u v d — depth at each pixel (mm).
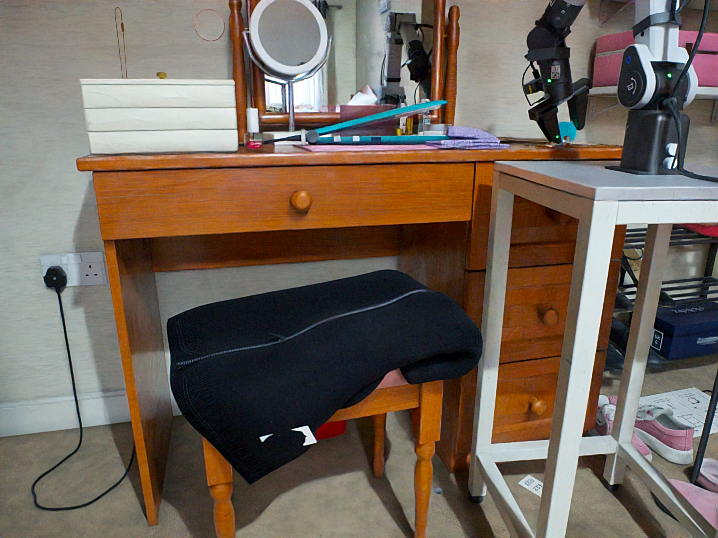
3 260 1242
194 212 882
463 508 1115
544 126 1091
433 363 815
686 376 1673
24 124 1169
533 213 1051
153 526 1061
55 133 1191
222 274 1389
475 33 1369
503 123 1465
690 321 1566
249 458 726
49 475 1208
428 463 924
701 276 1827
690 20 1518
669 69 729
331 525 1069
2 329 1287
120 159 819
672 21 709
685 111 1607
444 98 1340
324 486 1183
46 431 1378
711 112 1633
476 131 1023
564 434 706
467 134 1014
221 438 742
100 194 836
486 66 1403
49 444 1323
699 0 1393
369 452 1304
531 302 1115
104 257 1300
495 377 1035
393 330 785
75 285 1295
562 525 757
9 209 1213
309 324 884
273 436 691
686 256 1782
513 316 1113
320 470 1237
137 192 849
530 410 1204
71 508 1101
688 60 675
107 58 1173
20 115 1162
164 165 838
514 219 1044
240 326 899
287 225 929
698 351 1594
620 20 1462
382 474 1210
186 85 836
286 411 694
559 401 710
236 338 879
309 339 816
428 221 996
